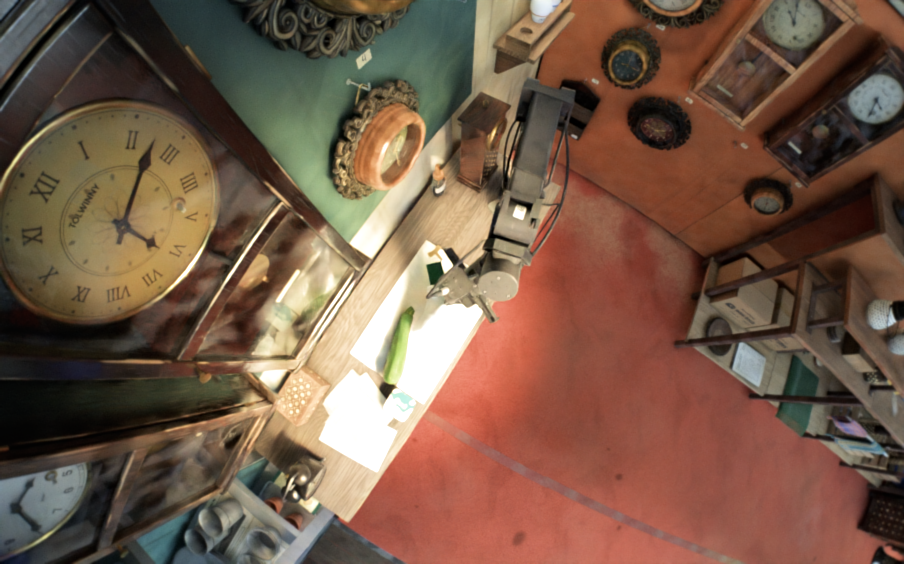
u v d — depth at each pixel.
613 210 1.751
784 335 0.835
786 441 1.343
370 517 1.331
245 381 0.502
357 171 0.489
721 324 1.429
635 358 1.531
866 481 1.155
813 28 0.431
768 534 1.176
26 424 0.115
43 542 0.124
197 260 0.254
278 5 0.213
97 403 0.201
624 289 1.628
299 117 0.363
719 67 0.775
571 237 1.706
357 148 0.459
